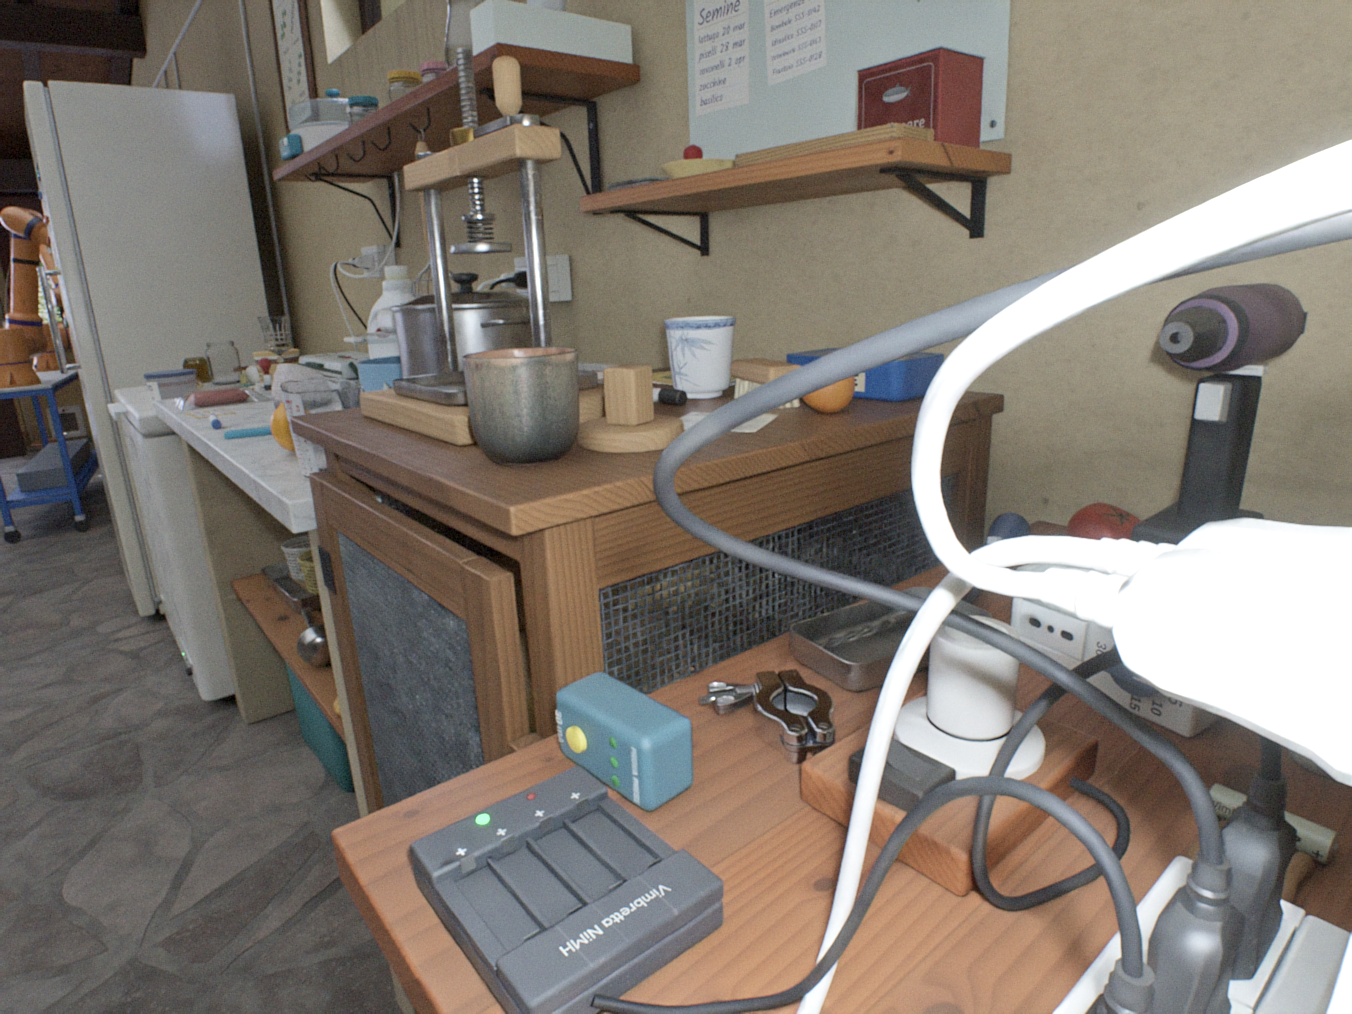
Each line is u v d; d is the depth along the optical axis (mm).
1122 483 750
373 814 382
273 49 2534
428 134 1458
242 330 2752
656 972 288
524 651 728
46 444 4828
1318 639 117
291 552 1882
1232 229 72
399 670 777
